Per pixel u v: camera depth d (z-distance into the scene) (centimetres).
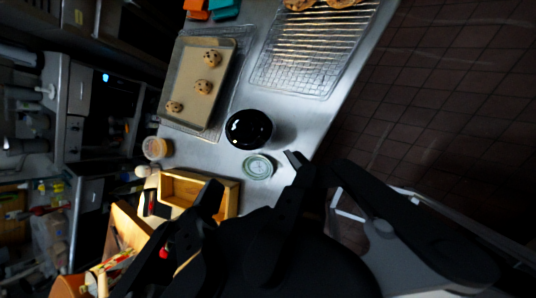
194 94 41.2
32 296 137.5
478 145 79.1
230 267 5.0
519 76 72.0
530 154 72.1
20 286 141.7
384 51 93.4
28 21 73.0
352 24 25.0
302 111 31.3
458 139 82.1
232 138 28.5
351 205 106.8
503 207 76.8
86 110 113.6
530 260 36.5
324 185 8.2
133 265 7.0
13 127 122.0
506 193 76.1
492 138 76.8
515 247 39.2
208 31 38.4
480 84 77.5
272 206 35.8
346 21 25.3
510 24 72.2
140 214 62.9
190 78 41.5
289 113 32.5
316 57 27.6
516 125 73.4
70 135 112.7
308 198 6.3
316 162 115.3
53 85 99.8
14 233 149.9
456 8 79.3
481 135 78.4
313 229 5.2
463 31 78.7
